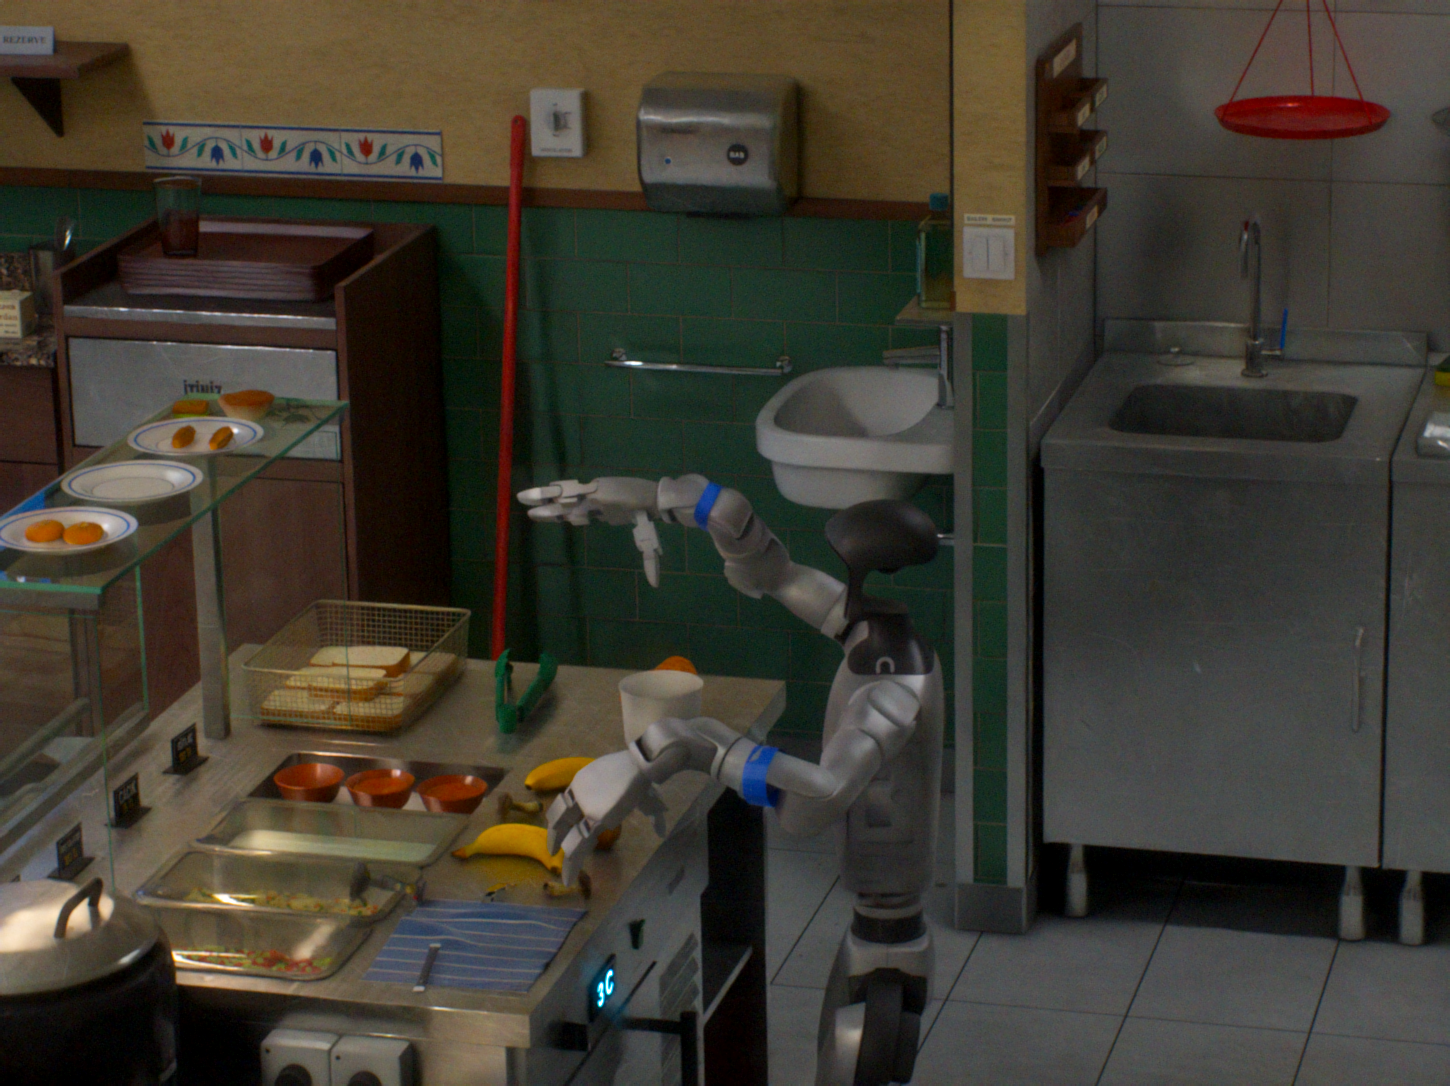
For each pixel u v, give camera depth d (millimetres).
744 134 7316
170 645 7524
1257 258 7149
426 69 7613
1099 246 7368
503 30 7550
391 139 7665
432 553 7775
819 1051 5295
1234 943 7030
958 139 6706
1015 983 6886
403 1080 4604
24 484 7577
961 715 6996
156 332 7348
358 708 5459
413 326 7595
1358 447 6767
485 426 7789
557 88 7536
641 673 5445
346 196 7719
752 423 7645
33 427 7537
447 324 7749
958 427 6847
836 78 7408
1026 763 7001
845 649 5176
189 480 4911
